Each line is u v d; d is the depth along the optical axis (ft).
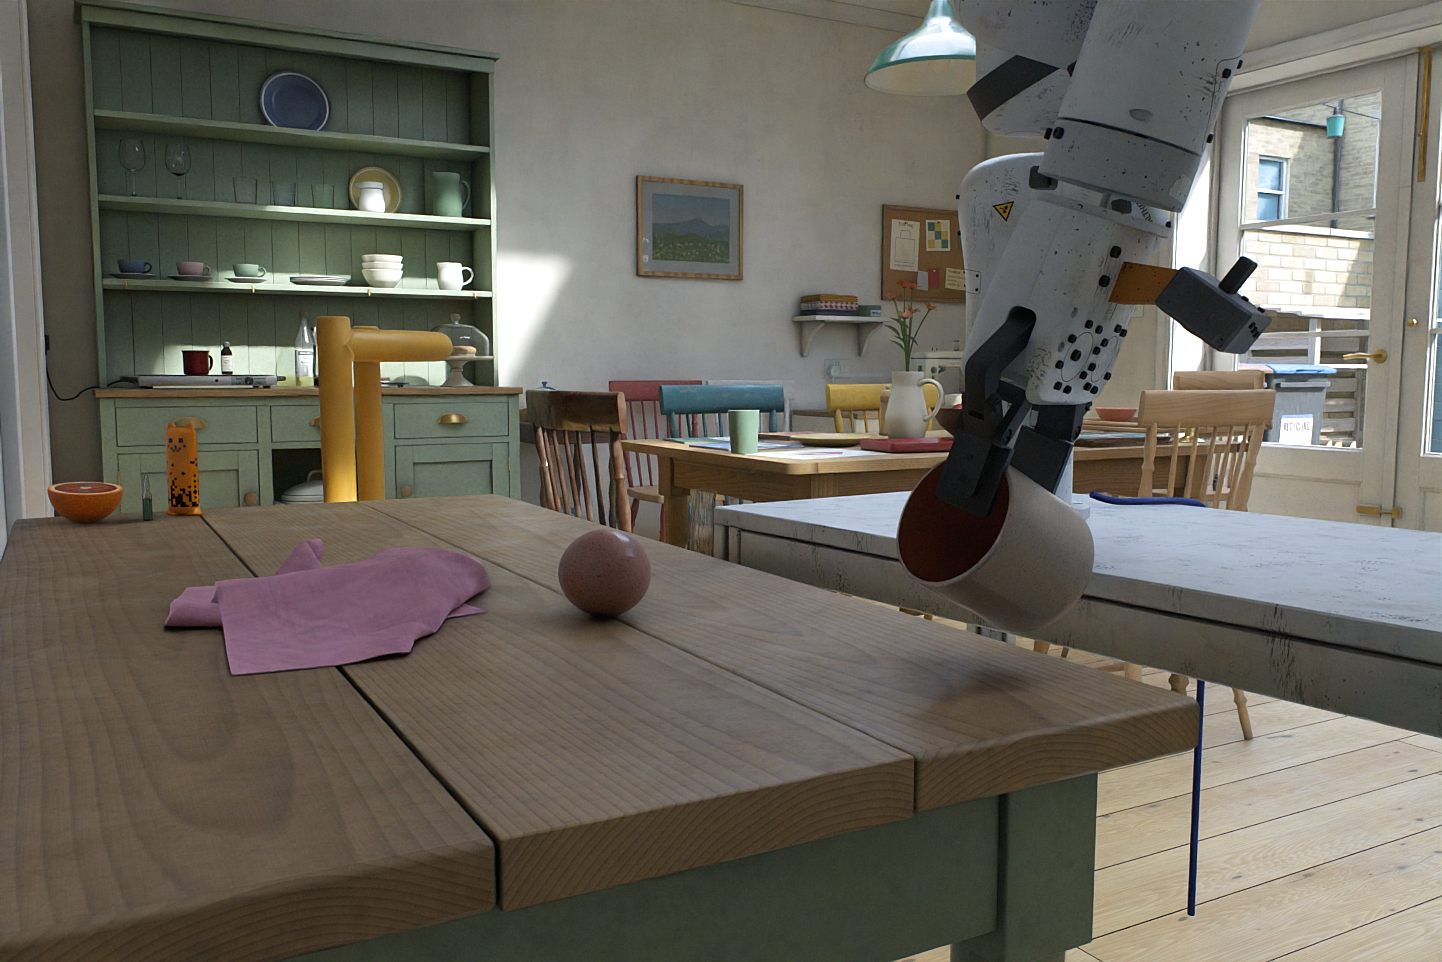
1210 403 9.130
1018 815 1.928
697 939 1.664
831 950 1.783
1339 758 9.386
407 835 1.376
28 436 11.436
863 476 8.702
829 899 1.773
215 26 12.801
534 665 2.165
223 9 13.671
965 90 10.769
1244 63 15.055
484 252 14.804
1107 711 1.879
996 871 1.937
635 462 16.756
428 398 13.653
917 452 9.064
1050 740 1.788
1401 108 14.158
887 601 2.988
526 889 1.386
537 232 15.755
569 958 1.568
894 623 2.528
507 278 15.607
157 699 1.939
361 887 1.290
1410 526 14.293
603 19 15.951
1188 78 1.829
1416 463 14.195
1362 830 7.919
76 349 13.238
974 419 1.956
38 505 11.528
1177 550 2.746
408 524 4.156
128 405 12.140
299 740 1.727
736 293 17.323
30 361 11.391
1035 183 2.089
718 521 3.592
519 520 4.238
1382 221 14.424
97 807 1.462
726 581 3.026
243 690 1.994
